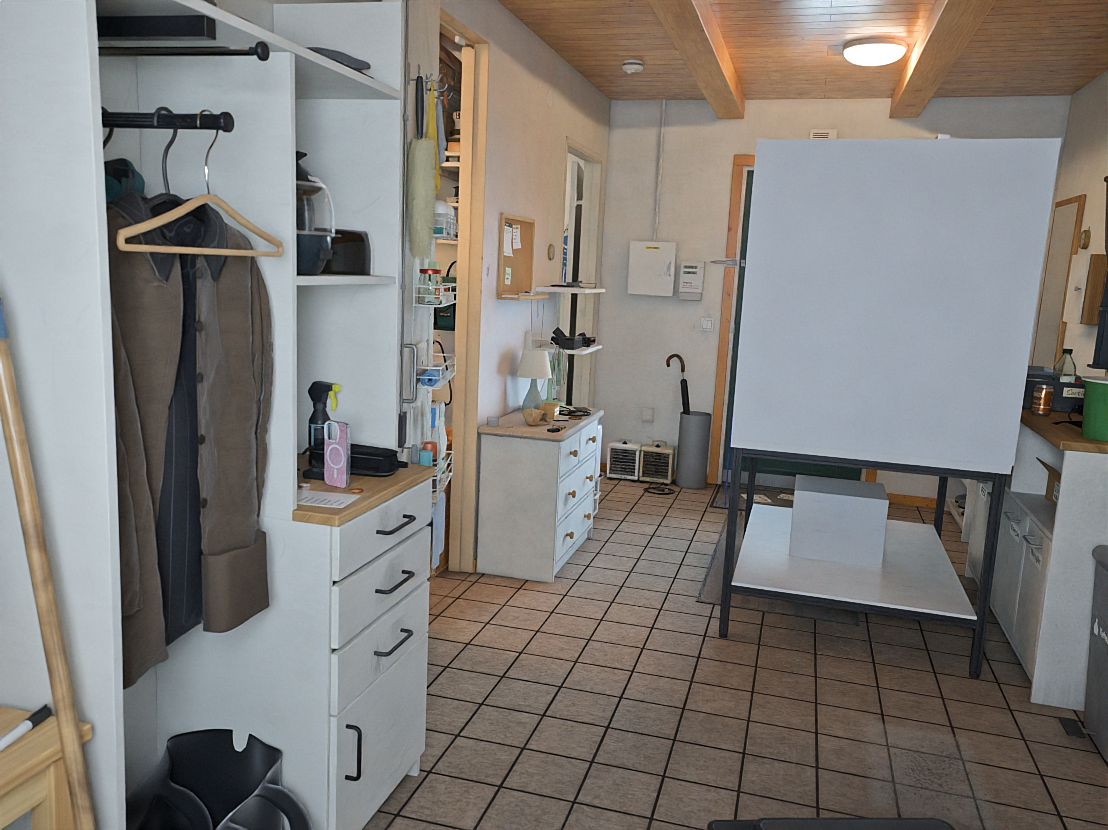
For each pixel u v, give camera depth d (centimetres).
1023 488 361.8
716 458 598.1
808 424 326.1
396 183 222.3
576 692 298.7
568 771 252.4
